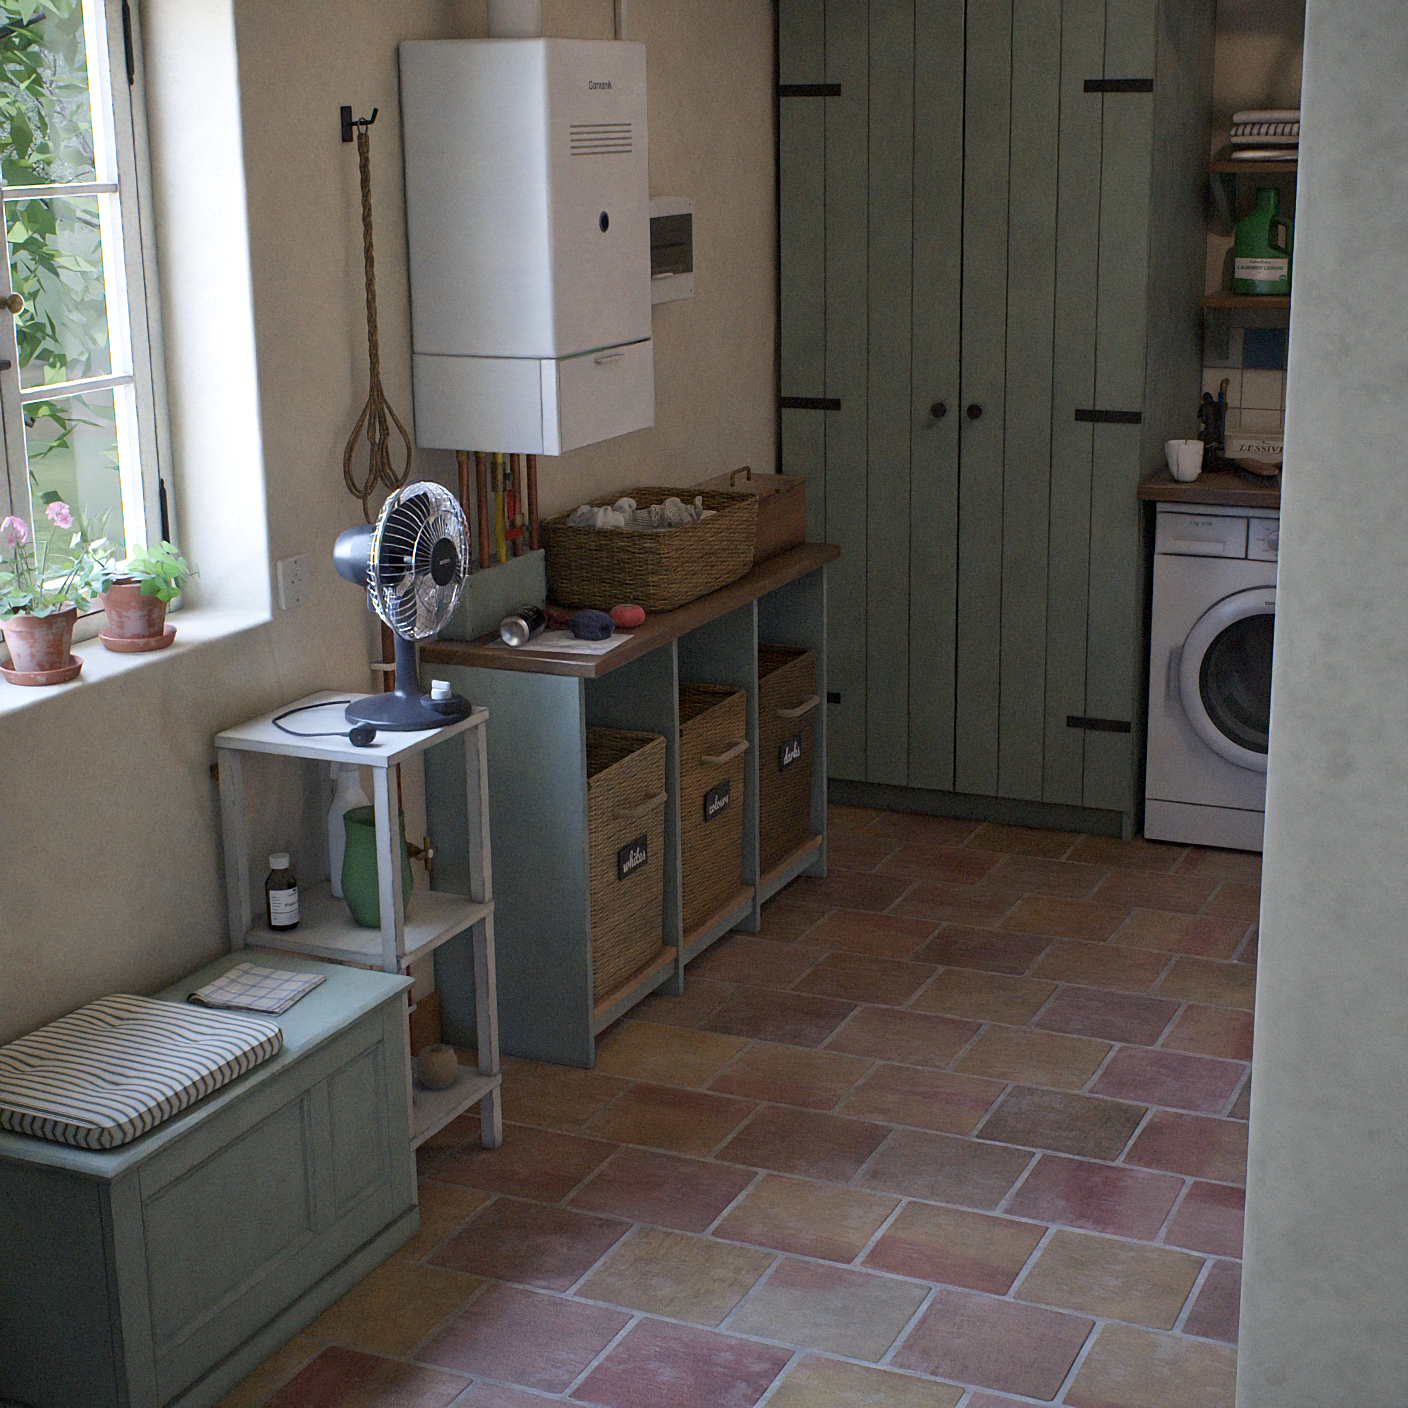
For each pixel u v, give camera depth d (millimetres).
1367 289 330
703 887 4812
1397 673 341
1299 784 352
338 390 3977
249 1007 3495
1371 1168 362
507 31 4105
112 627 3640
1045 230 5343
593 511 4570
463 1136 4093
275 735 3701
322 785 4000
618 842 4404
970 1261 3629
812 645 5283
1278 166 5446
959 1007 4641
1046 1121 4120
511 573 4447
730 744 4836
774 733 5073
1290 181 5670
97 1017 3385
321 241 3888
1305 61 333
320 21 3826
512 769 4274
